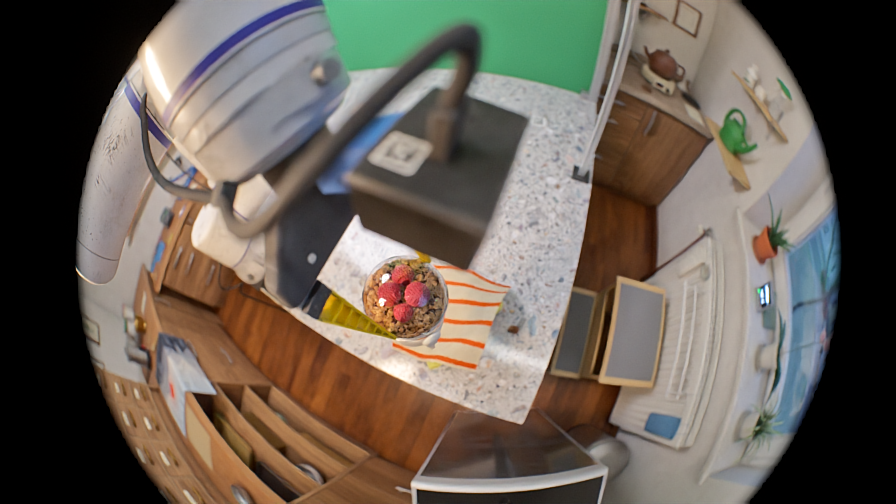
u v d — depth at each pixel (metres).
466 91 0.056
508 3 0.638
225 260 0.553
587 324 1.075
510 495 0.356
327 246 0.149
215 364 0.880
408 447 1.131
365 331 0.207
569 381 1.199
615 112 1.016
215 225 0.473
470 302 0.575
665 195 1.305
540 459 0.495
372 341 0.631
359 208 0.082
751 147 0.373
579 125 0.859
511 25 0.744
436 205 0.069
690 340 0.580
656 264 1.318
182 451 0.269
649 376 0.726
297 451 0.815
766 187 0.359
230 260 0.567
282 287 0.123
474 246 0.077
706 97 0.714
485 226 0.069
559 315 0.613
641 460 0.644
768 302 0.337
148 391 0.318
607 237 1.484
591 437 0.855
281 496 0.507
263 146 0.073
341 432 1.172
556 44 0.755
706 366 0.504
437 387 0.575
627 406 0.880
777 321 0.324
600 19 0.540
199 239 0.442
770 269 0.428
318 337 1.413
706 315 0.588
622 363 0.768
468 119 0.089
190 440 0.349
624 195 1.581
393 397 1.253
